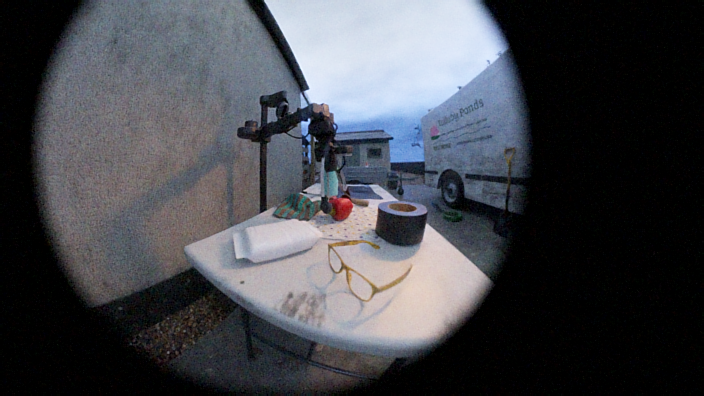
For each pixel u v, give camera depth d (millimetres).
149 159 468
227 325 378
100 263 185
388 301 93
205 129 759
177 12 469
